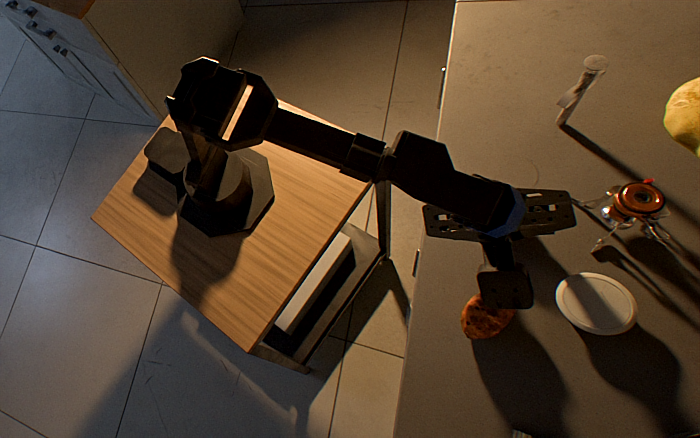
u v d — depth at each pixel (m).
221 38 2.115
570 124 0.703
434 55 1.750
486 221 0.509
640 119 0.669
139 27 1.719
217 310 0.921
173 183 1.068
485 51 0.797
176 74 1.994
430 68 1.737
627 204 0.569
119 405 1.730
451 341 0.660
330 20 2.001
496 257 0.557
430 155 0.526
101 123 2.324
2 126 2.635
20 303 2.101
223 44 2.146
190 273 0.975
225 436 1.542
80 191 2.209
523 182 0.699
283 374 1.542
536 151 0.708
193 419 1.604
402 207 1.590
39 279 2.109
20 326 2.052
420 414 0.643
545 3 0.787
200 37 2.003
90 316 1.926
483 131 0.749
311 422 1.457
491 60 0.787
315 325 1.423
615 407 0.568
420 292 0.699
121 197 1.125
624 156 0.660
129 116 2.265
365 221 1.622
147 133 2.177
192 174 0.870
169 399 1.663
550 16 0.776
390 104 1.747
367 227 1.612
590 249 0.636
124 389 1.746
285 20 2.100
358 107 1.795
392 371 1.421
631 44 0.711
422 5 1.850
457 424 0.622
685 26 0.691
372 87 1.803
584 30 0.746
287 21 2.094
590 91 0.709
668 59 0.684
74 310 1.969
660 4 0.716
